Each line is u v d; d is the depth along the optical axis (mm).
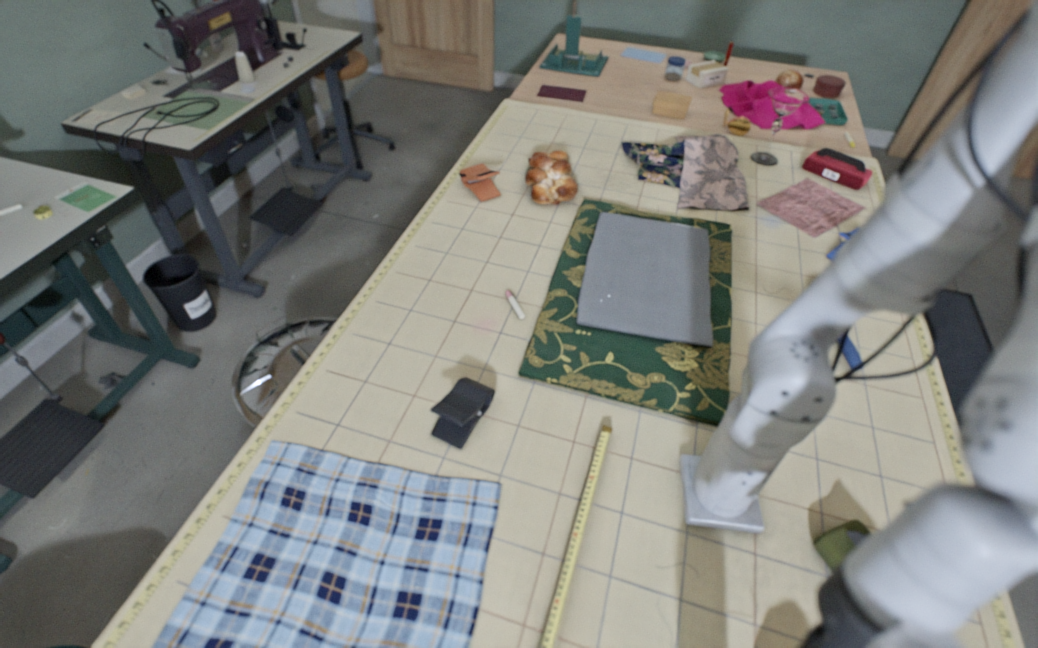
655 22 3498
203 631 741
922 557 384
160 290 2116
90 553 1673
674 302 1168
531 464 927
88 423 1852
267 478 897
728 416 749
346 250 2713
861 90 3397
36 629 1526
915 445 969
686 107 1841
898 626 394
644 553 827
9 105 1880
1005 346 368
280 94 2224
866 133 3537
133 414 2023
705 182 1532
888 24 3138
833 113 1915
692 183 1533
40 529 1721
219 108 2080
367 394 1021
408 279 1247
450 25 3783
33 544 1688
